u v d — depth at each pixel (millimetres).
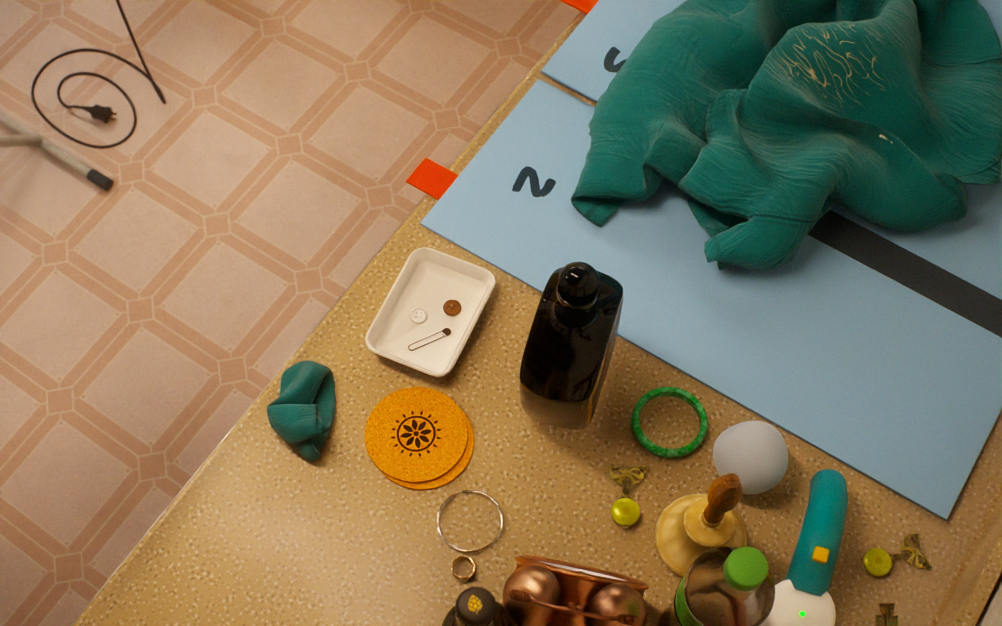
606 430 1104
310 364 1106
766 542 1055
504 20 2480
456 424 1100
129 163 2314
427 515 1066
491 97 2387
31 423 2061
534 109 1267
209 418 2068
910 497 1066
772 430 1043
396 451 1088
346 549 1051
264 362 2118
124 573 1039
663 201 1213
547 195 1216
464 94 2391
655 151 1157
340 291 2184
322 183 2292
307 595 1032
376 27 2471
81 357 2121
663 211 1207
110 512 1988
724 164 1151
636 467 1080
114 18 2485
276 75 2413
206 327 2149
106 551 1956
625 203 1212
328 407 1106
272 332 2145
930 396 1112
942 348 1135
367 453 1093
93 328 2148
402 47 2446
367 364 1134
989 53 1255
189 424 2063
